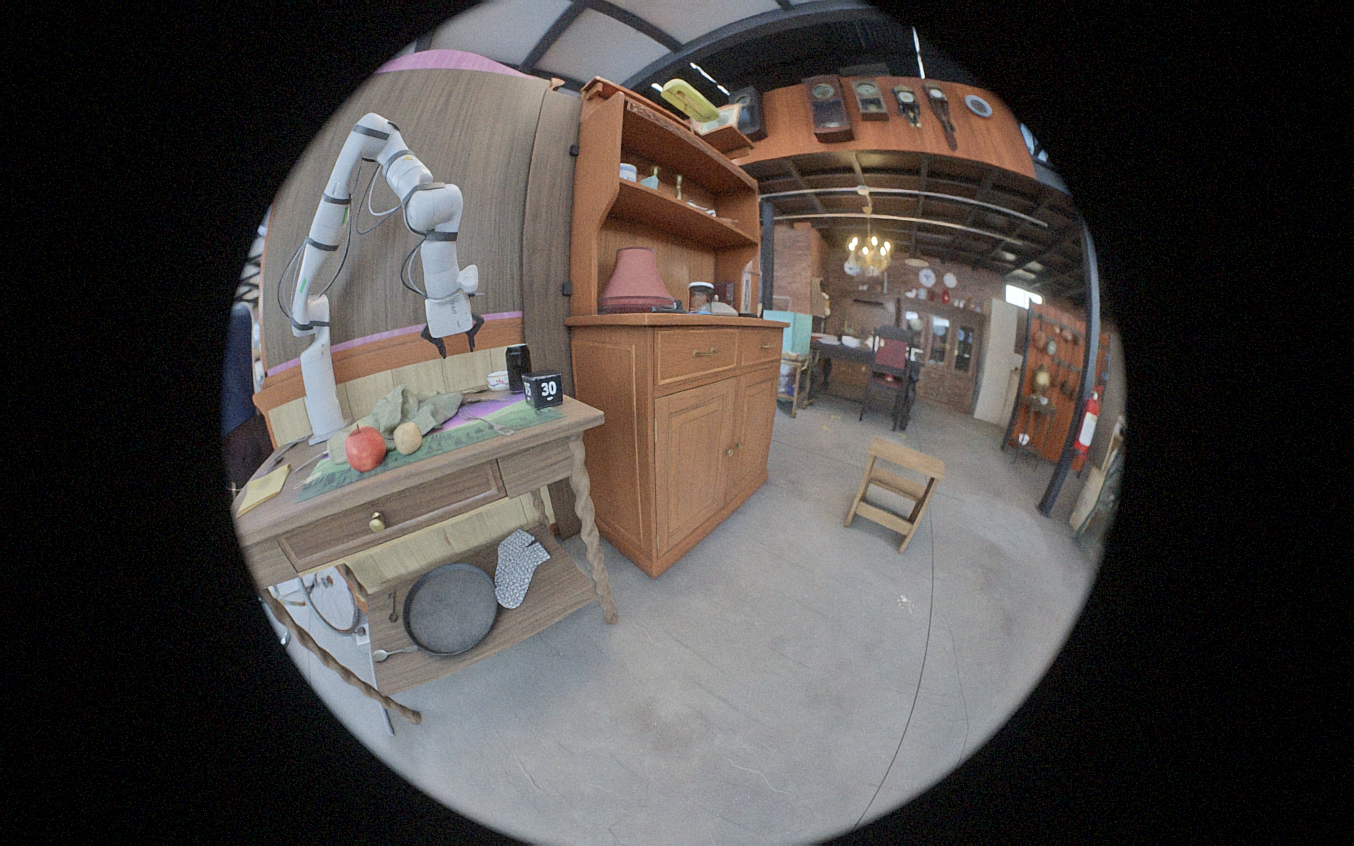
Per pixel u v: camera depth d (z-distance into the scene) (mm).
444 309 406
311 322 220
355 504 196
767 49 1334
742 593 864
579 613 762
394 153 158
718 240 1240
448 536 728
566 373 944
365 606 420
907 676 391
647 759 315
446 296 378
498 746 252
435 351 616
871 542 1017
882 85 648
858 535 1077
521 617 555
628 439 817
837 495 1400
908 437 2125
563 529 1081
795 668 554
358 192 244
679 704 481
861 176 1499
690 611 800
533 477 465
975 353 2603
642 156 877
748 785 223
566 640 653
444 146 381
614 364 776
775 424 2447
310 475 180
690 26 618
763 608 792
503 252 690
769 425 1419
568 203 743
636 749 342
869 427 2379
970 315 2509
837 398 3348
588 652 625
